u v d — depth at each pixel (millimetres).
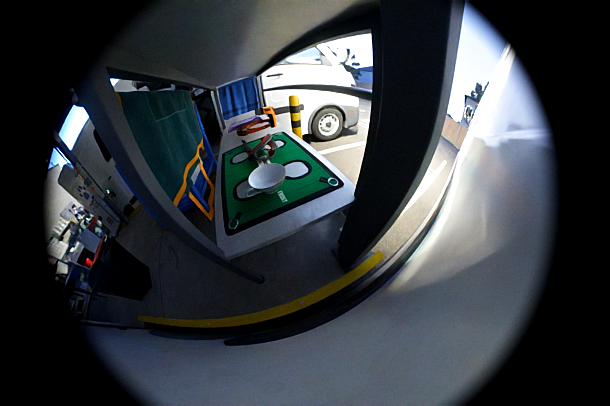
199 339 172
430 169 1815
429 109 68
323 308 491
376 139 179
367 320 116
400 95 93
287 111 1620
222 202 379
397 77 76
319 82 1418
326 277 498
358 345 64
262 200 371
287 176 427
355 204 375
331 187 385
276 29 89
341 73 1343
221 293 444
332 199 361
